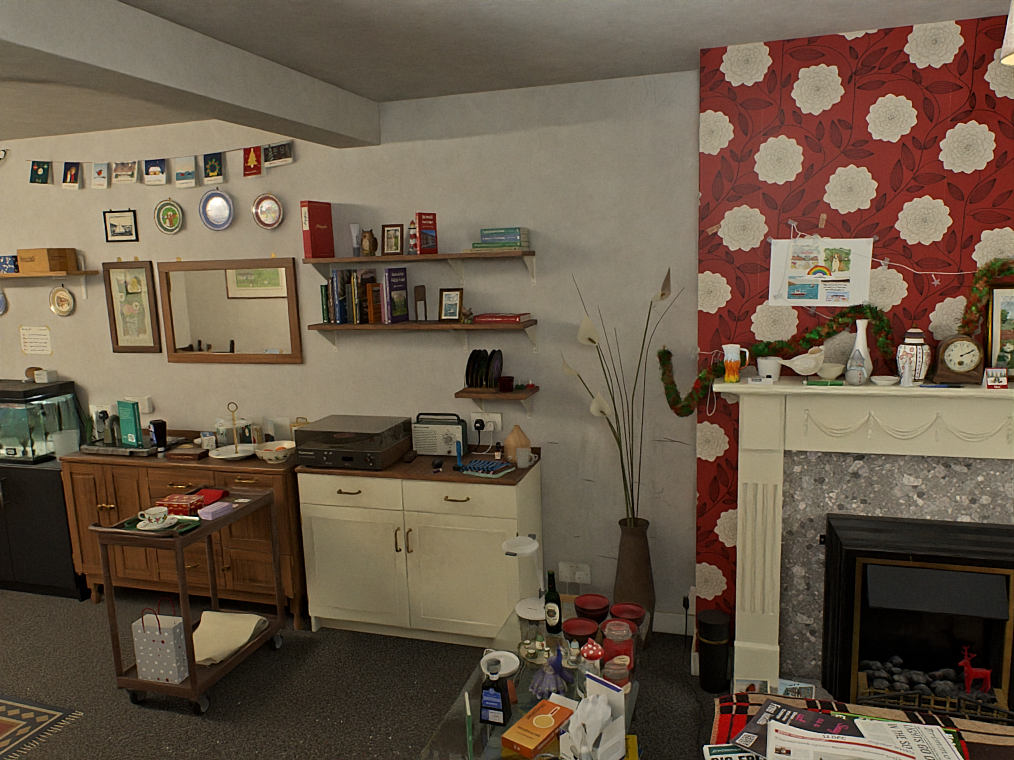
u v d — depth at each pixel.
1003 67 2.427
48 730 2.852
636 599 3.196
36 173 4.001
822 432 2.682
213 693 3.060
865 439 2.644
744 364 2.734
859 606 2.681
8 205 4.131
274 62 2.653
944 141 2.509
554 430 3.424
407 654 3.308
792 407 2.698
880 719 1.961
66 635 3.590
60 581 3.933
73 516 3.778
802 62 2.593
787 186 2.672
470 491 3.158
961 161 2.505
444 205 3.396
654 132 3.080
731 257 2.768
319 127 2.938
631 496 3.186
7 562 4.024
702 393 2.838
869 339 2.678
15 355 4.300
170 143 3.762
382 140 3.431
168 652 2.891
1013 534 2.576
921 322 2.620
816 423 2.677
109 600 2.880
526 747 1.991
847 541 2.678
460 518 3.193
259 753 2.676
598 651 2.324
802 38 2.580
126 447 3.715
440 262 3.448
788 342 2.707
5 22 1.692
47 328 4.195
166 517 2.915
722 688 2.938
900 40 2.497
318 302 3.669
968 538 2.598
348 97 3.146
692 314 3.158
